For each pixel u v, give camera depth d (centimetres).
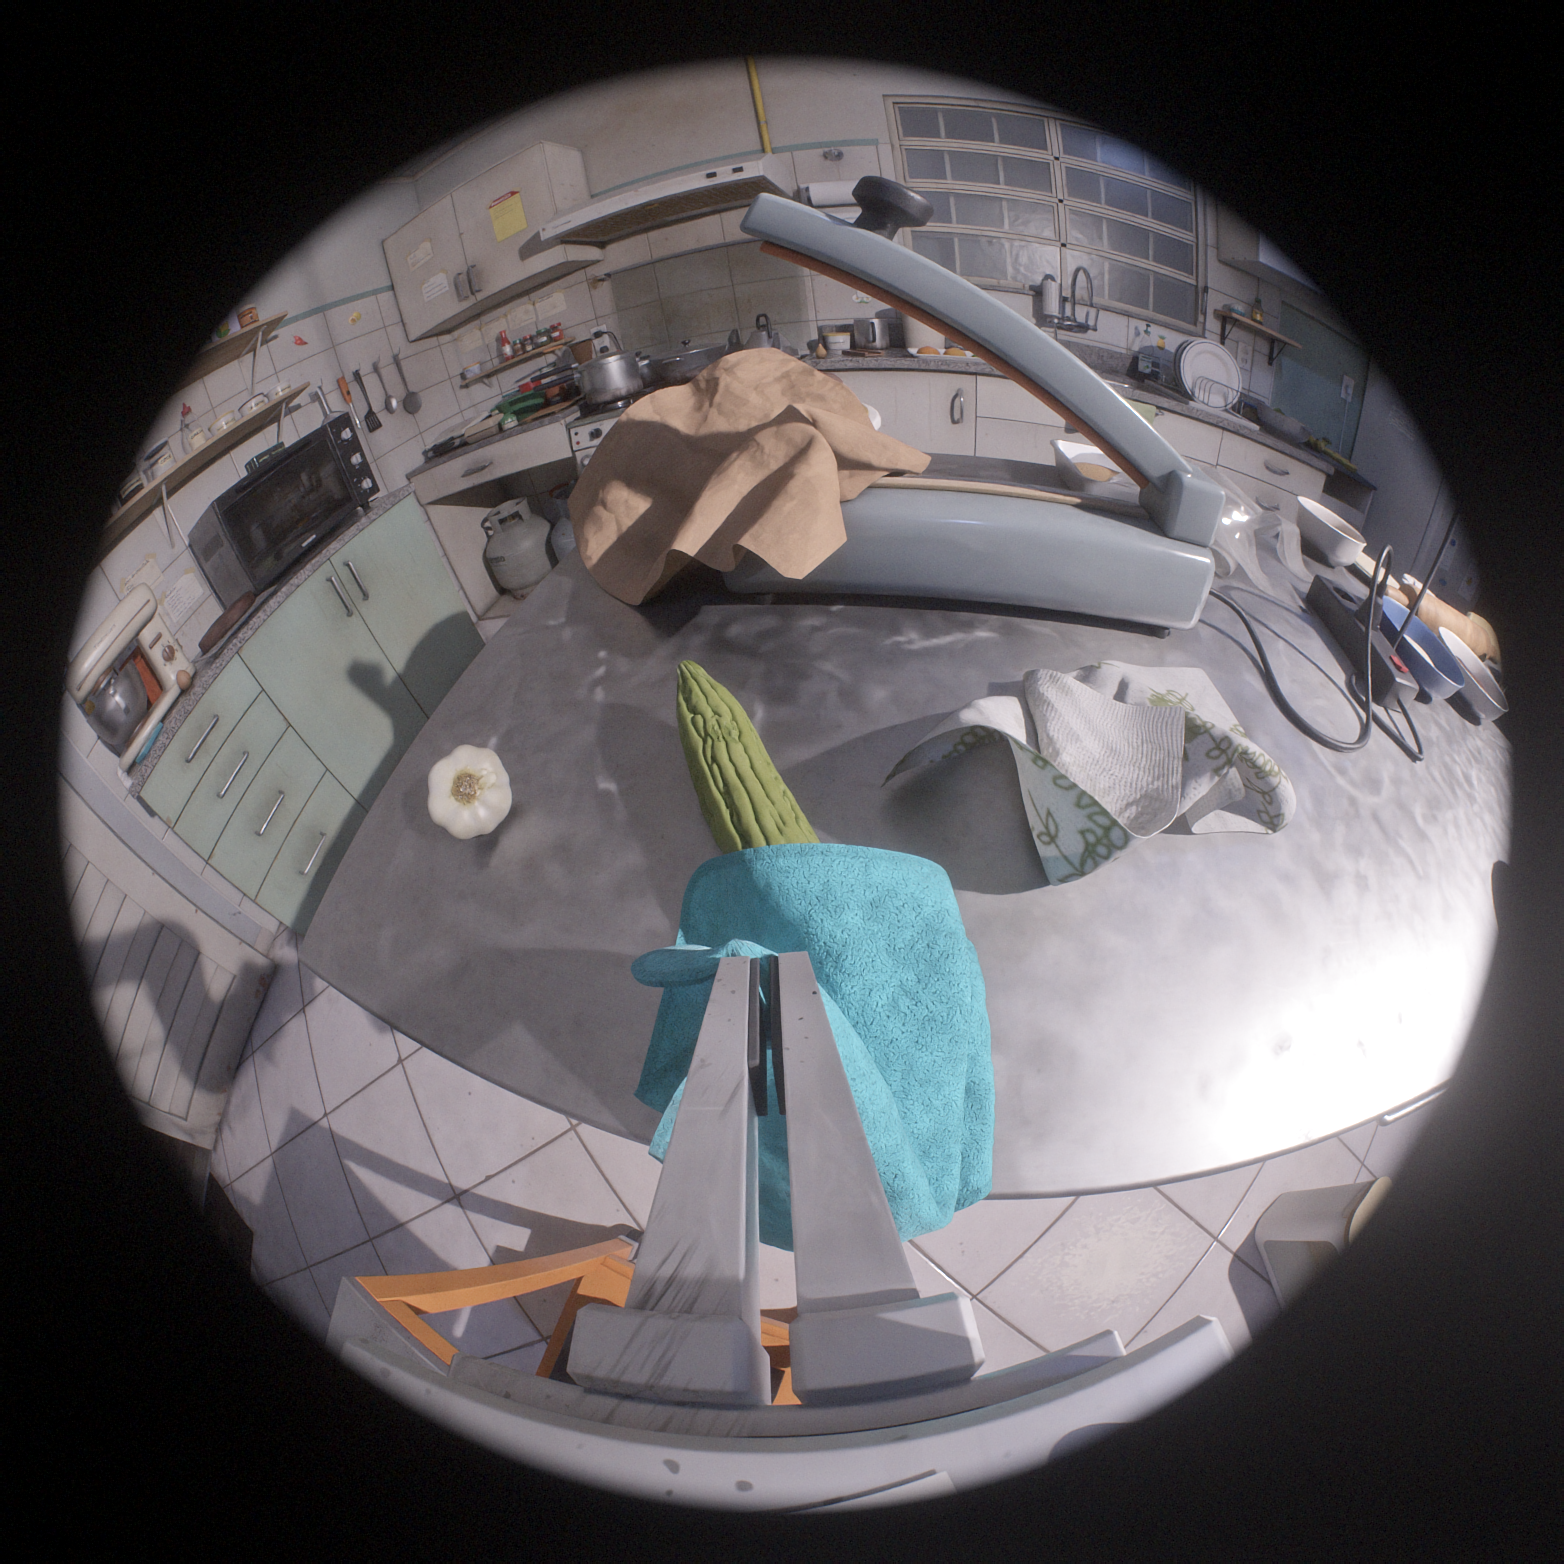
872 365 115.2
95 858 43.3
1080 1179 12.5
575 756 28.1
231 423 60.5
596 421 139.5
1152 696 23.1
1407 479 63.2
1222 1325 32.8
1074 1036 16.0
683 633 34.1
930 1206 11.5
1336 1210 28.0
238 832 76.6
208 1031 77.8
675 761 26.9
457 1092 90.9
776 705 28.5
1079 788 16.1
